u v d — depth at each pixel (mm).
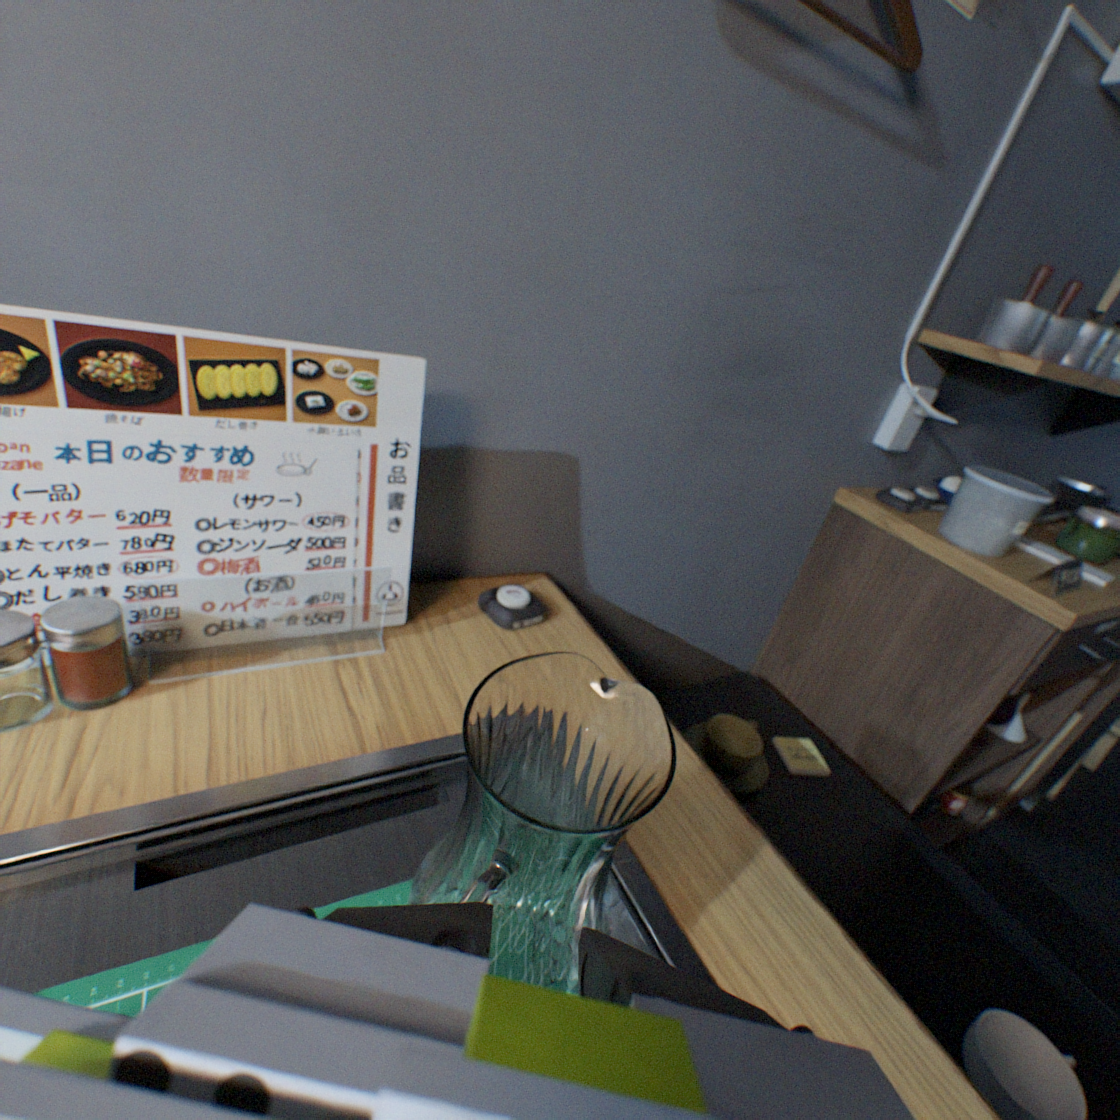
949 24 730
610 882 470
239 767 481
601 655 729
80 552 494
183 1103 64
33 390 437
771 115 682
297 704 551
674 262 723
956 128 822
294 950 91
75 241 463
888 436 1101
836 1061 96
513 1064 66
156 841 419
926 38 725
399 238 568
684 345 796
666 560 1020
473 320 644
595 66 570
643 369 785
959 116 813
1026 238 1023
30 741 458
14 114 415
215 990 79
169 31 429
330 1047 74
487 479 760
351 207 537
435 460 711
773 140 700
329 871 440
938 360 1089
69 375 443
